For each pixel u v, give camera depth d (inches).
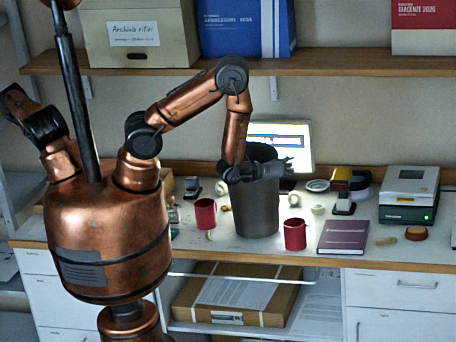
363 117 135.80
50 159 108.21
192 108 101.00
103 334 118.66
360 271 123.17
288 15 125.33
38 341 167.90
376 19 126.76
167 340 125.96
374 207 134.24
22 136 153.83
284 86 136.18
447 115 132.22
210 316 138.63
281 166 108.89
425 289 122.14
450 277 120.03
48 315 143.30
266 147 128.34
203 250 127.95
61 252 107.82
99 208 103.85
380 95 133.09
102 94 145.07
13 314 176.57
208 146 145.59
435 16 120.33
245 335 136.81
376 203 135.25
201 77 99.92
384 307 125.61
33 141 108.68
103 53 130.53
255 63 127.43
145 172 104.86
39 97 148.45
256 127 136.70
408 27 122.18
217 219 135.52
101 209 103.88
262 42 127.87
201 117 142.87
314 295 143.41
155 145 102.87
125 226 105.49
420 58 122.98
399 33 123.00
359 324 127.95
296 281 124.50
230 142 103.62
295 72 124.04
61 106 148.36
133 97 143.93
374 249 123.96
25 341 168.29
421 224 128.08
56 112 107.39
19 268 147.87
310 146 136.23
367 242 125.74
